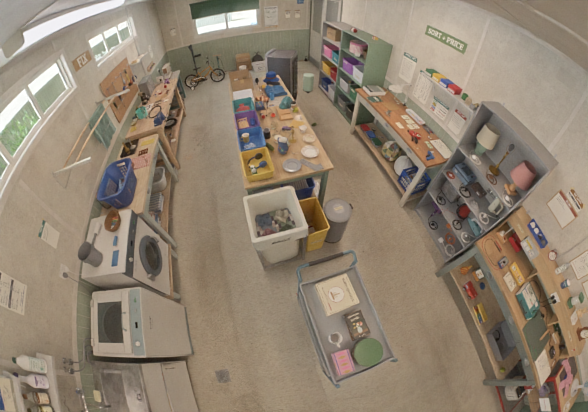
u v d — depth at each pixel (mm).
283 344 1879
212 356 1741
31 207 801
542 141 1178
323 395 1534
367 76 3177
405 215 2857
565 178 989
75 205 1344
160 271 1785
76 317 948
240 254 2492
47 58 862
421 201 2719
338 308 1343
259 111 2824
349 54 3326
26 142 793
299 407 1451
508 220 1571
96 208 1665
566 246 985
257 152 2223
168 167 2876
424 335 1861
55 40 903
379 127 3883
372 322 1333
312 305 1423
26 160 775
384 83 3347
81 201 1442
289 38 5612
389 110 2814
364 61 3094
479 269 1932
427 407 1309
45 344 529
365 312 1382
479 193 1966
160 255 1891
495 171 1681
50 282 822
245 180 2078
